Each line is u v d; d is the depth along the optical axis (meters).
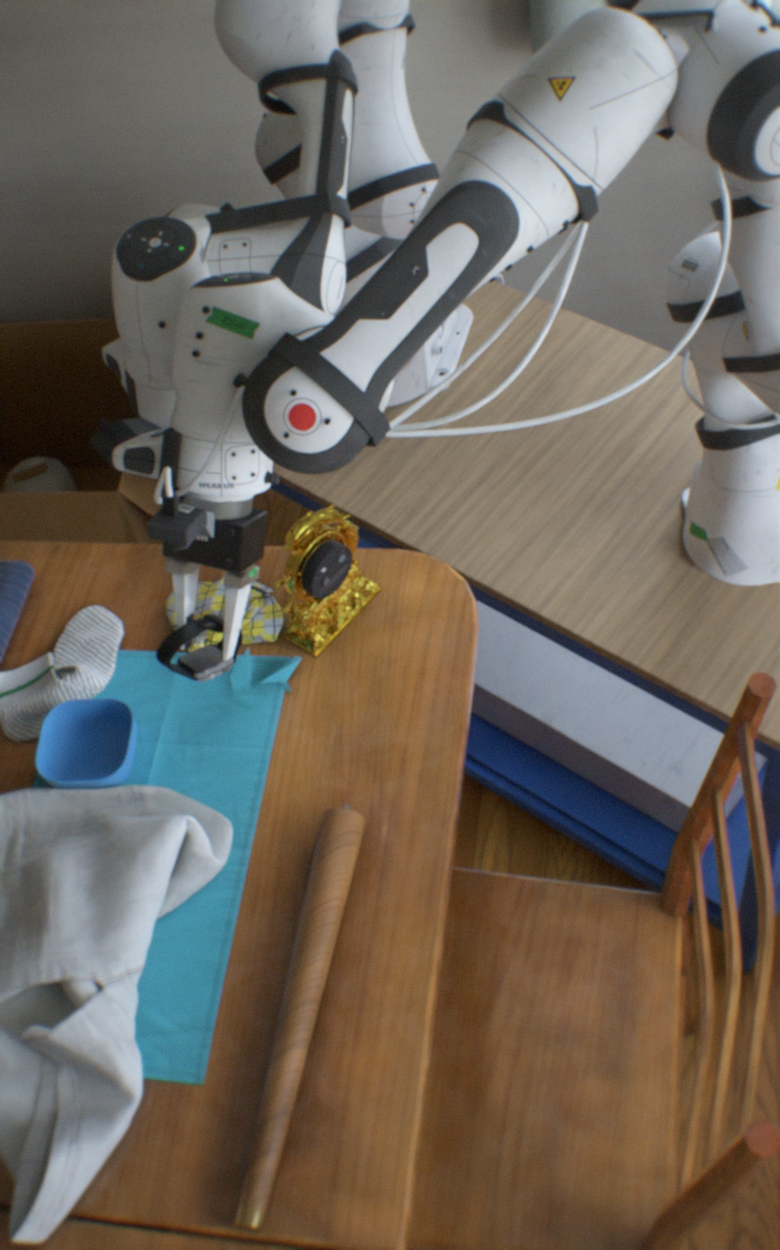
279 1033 1.168
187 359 1.069
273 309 1.065
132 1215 1.115
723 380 1.346
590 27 0.957
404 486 1.678
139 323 1.139
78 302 2.580
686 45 0.986
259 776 1.363
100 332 2.402
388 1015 1.194
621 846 1.909
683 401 1.703
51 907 1.264
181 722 1.416
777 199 1.113
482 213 0.955
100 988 1.221
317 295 1.180
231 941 1.257
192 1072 1.184
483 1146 1.398
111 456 1.223
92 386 2.519
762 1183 1.738
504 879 1.583
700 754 1.868
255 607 1.467
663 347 2.476
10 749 1.425
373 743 1.370
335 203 1.182
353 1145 1.128
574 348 1.787
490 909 1.562
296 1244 1.088
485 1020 1.482
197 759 1.385
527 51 2.019
